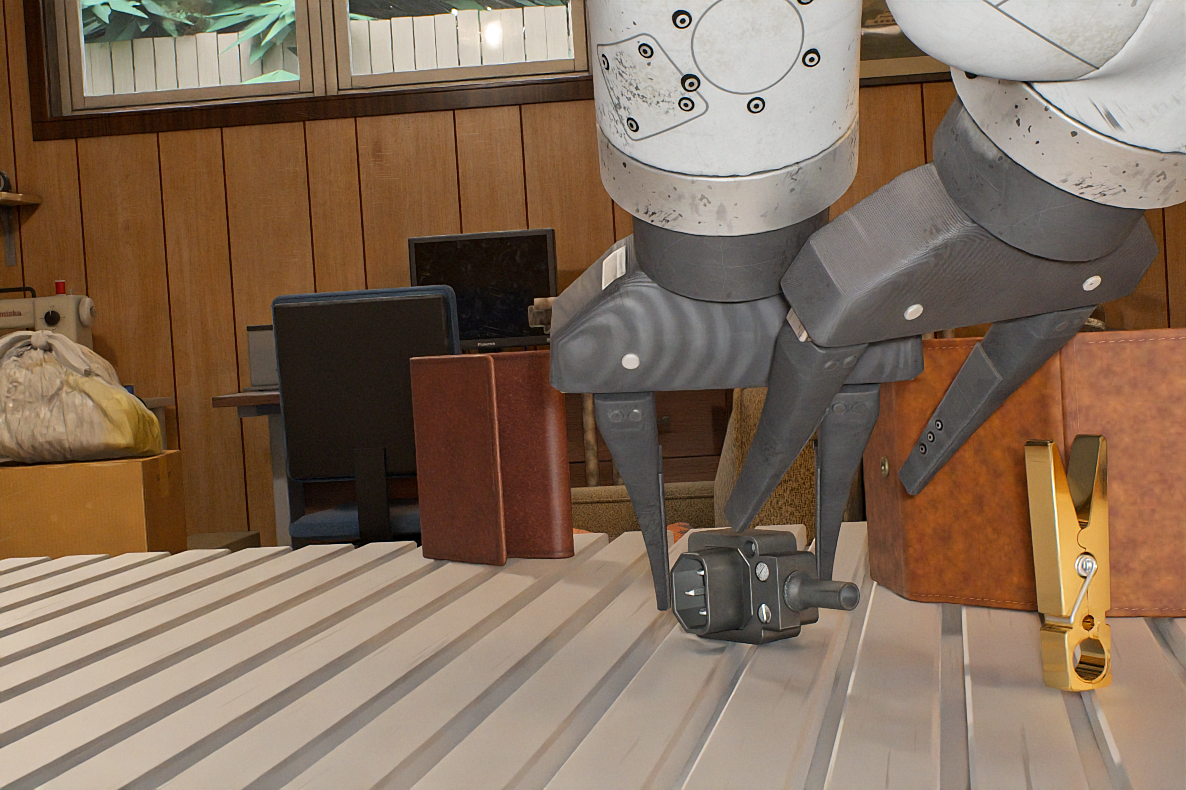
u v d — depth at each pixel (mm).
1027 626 724
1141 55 478
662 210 594
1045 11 457
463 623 815
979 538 770
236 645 794
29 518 3356
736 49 554
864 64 5299
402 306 4600
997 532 763
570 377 659
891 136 5305
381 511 4645
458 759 562
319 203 5511
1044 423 742
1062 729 553
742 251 606
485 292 5158
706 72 558
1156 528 722
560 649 786
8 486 3356
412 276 5182
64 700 694
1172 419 718
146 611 911
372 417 4648
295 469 4698
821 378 593
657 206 594
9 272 5634
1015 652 674
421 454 1044
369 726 616
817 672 660
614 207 5408
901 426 796
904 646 699
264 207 5532
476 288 5161
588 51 5468
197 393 5581
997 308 594
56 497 3352
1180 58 485
